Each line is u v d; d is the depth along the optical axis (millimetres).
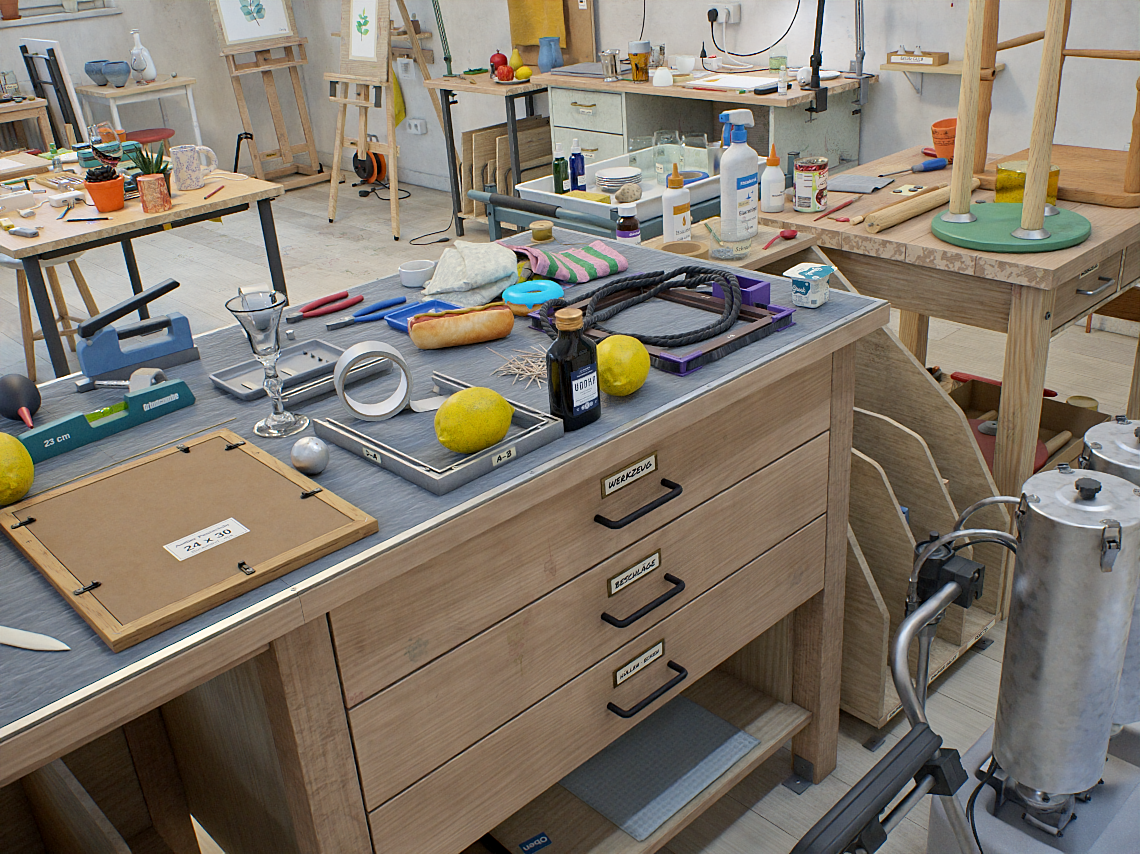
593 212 2474
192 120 6051
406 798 1261
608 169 2787
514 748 1369
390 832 1258
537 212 2406
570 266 1823
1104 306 2837
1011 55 3728
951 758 1500
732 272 1801
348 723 1176
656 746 1882
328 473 1251
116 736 1703
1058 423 2754
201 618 1007
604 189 2762
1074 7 3530
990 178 2512
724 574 1589
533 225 2031
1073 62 3590
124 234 3132
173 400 1435
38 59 5659
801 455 1644
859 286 2379
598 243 1916
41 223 3115
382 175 6507
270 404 1440
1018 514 1449
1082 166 2545
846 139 4187
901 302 2316
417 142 6378
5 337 4528
